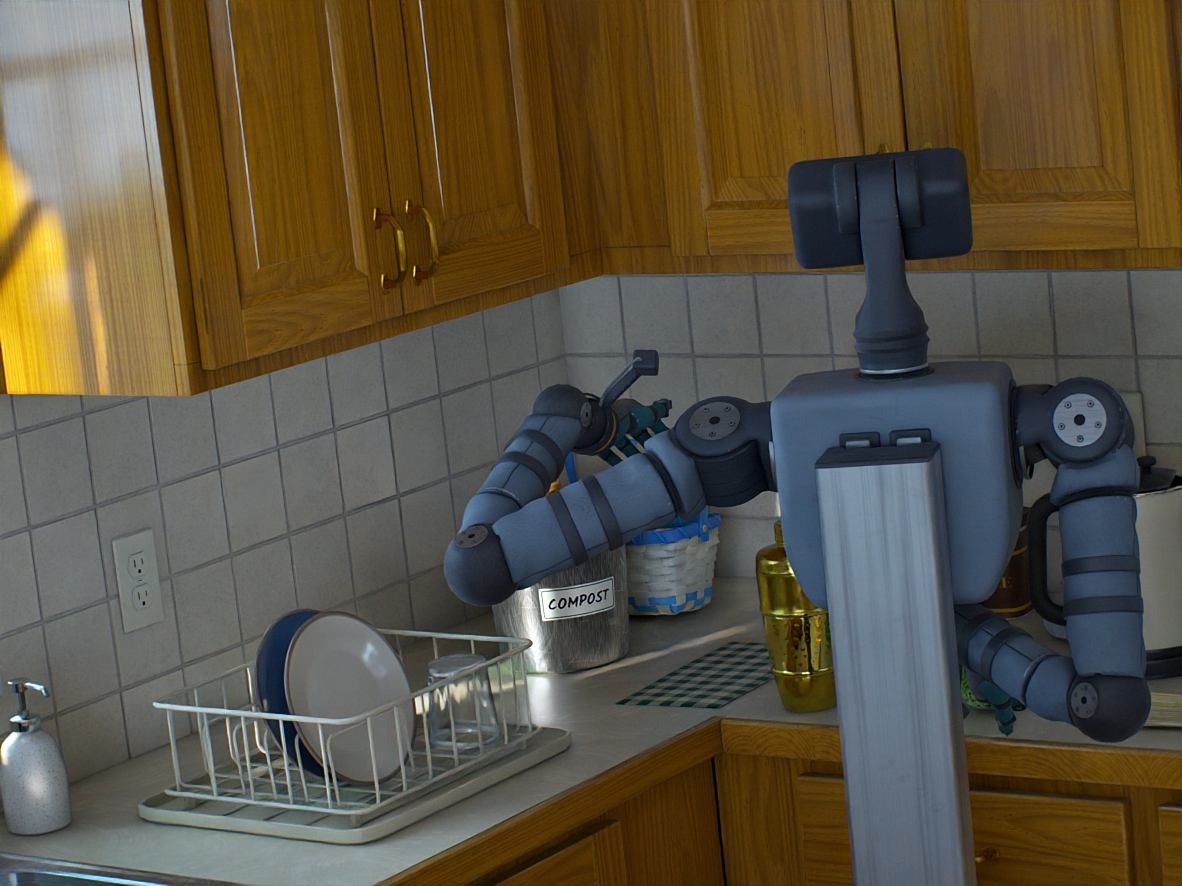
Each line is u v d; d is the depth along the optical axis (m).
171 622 4.036
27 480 3.834
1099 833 3.637
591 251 4.231
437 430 4.454
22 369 3.769
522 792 3.669
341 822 3.609
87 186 3.654
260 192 3.687
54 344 3.731
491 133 4.027
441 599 4.466
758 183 4.076
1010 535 3.285
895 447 3.243
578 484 3.391
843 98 3.984
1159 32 3.723
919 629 3.213
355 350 4.313
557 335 4.671
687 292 4.548
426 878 3.437
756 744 3.853
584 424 3.566
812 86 4.000
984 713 3.782
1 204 3.736
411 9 3.905
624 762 3.743
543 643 4.166
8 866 3.580
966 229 3.341
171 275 3.608
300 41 3.738
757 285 4.480
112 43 3.590
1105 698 3.244
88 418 3.915
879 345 3.321
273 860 3.513
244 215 3.671
